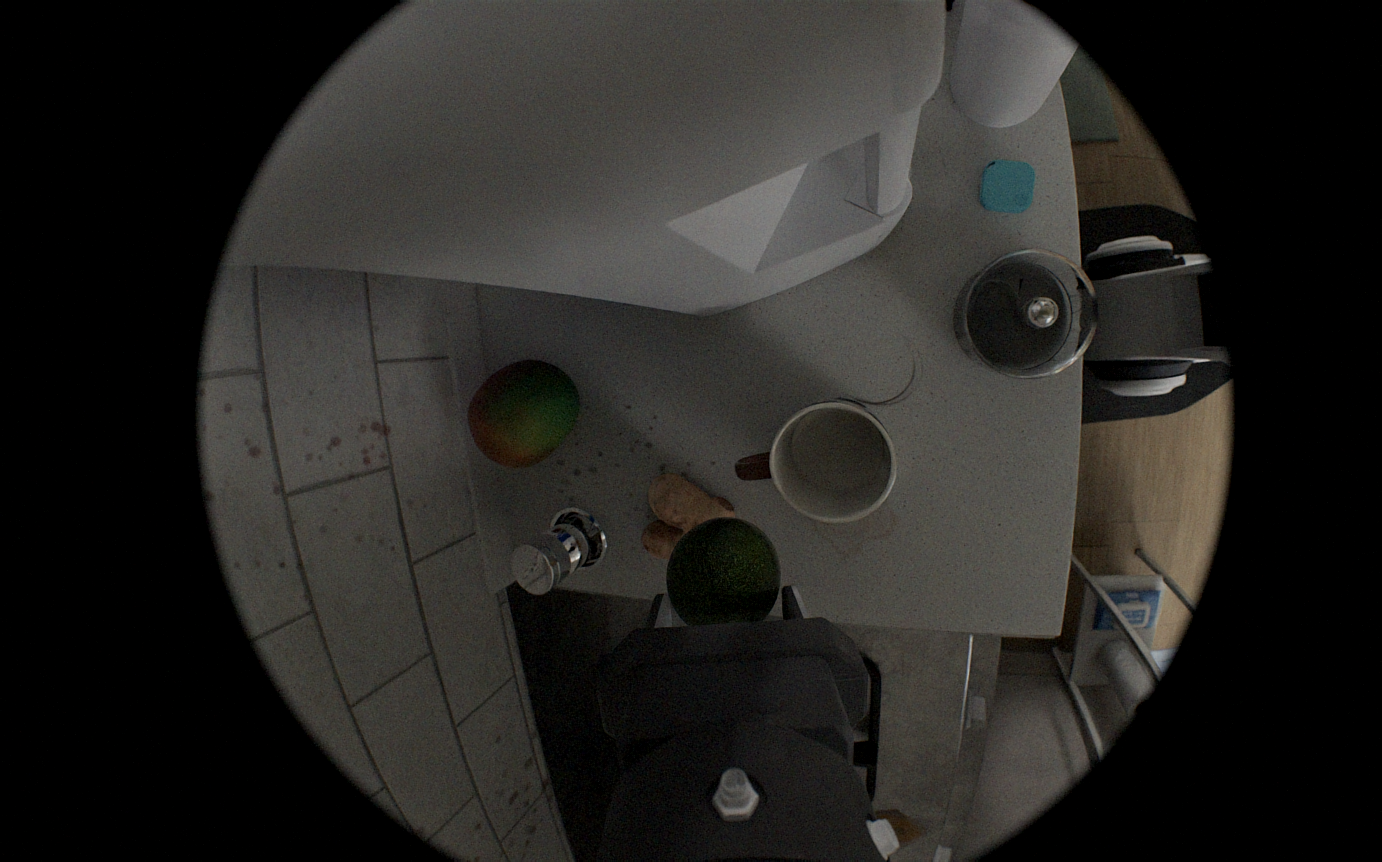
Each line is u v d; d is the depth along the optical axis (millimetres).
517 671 542
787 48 84
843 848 94
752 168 131
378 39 52
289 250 98
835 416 383
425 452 441
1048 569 349
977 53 237
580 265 178
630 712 160
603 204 129
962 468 362
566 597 638
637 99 88
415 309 431
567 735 617
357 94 61
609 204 130
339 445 357
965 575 373
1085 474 1052
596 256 171
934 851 457
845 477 388
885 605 400
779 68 90
